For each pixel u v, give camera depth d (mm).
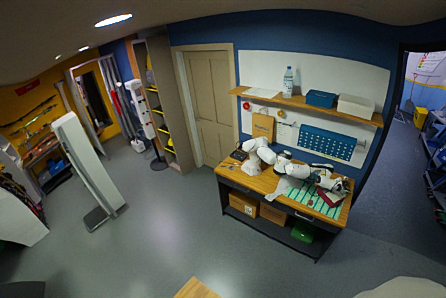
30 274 1564
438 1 414
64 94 3151
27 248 1834
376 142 1309
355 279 1439
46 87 2825
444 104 2936
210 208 2589
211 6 958
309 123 1622
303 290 1537
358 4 486
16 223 1677
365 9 523
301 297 1473
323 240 1876
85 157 2054
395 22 658
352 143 1332
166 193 2890
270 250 1994
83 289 1479
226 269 1862
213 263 1932
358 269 1536
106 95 4160
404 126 3801
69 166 3718
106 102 4217
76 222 2421
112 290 1587
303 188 1559
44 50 554
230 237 2192
